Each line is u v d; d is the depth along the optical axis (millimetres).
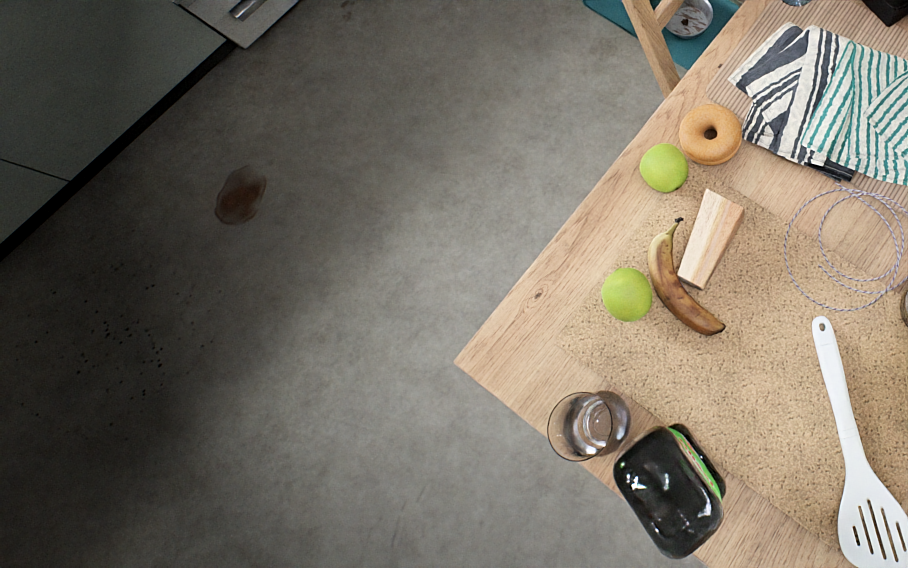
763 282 914
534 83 1859
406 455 1521
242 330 1617
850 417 839
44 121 1524
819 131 952
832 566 799
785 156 957
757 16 1070
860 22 1064
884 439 845
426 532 1467
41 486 1495
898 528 813
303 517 1476
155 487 1495
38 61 1450
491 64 1880
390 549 1455
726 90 1019
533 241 1700
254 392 1567
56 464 1511
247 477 1503
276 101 1835
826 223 949
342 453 1522
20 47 1409
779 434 846
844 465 834
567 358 881
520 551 1455
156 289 1651
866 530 809
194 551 1451
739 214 889
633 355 879
